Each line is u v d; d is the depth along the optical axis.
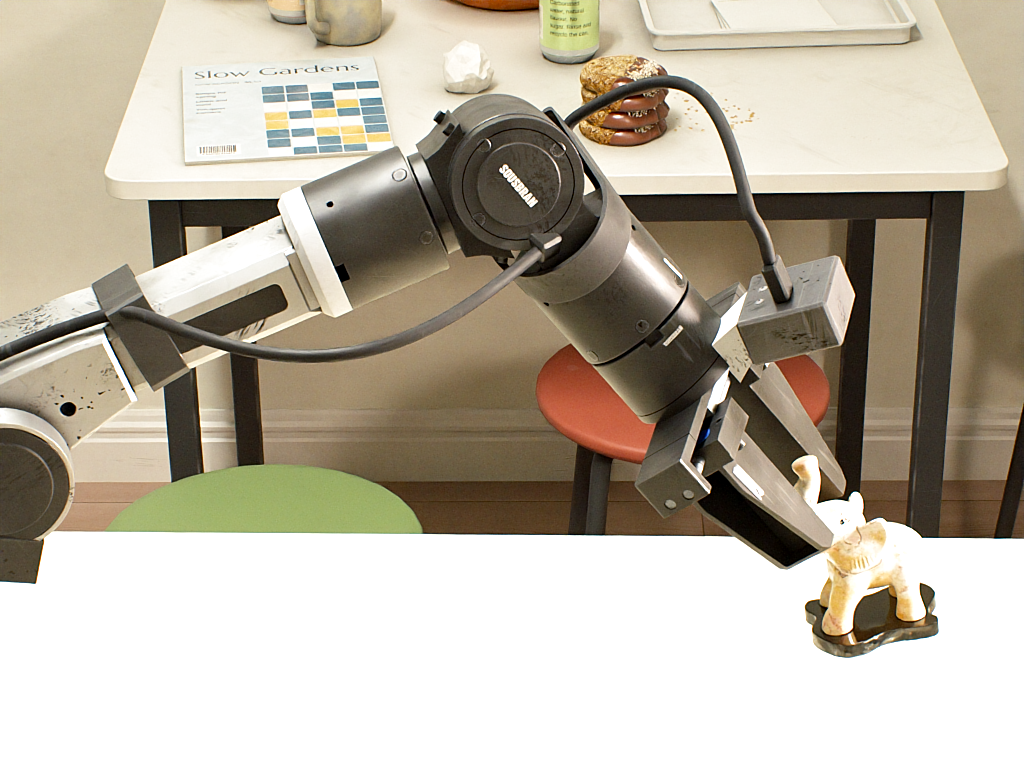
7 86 3.232
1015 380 3.403
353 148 2.566
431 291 3.355
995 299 3.349
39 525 1.083
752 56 2.806
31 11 3.186
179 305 1.080
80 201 3.303
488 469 3.460
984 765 1.575
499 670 1.674
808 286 1.100
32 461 1.068
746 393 1.161
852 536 1.172
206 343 1.049
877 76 2.747
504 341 3.387
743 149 2.566
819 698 1.642
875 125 2.620
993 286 3.341
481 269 3.339
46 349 1.076
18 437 1.063
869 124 2.623
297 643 1.705
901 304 3.354
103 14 3.186
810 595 1.752
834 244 3.316
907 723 1.616
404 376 3.413
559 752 1.592
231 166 2.540
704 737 1.605
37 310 1.112
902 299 3.351
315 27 2.812
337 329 3.382
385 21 2.922
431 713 1.631
